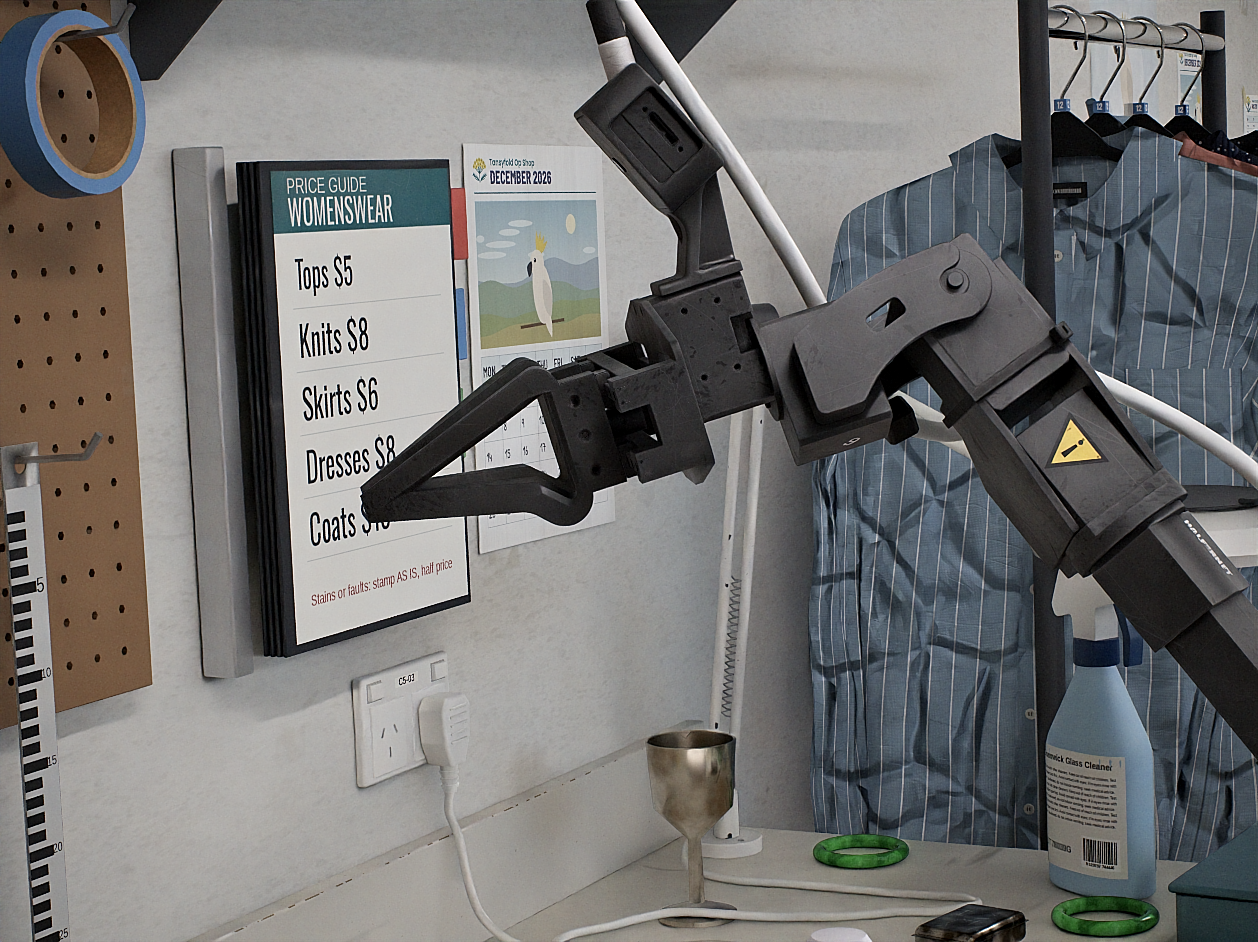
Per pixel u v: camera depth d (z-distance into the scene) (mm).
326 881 1758
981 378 892
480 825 1912
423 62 1871
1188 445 2180
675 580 2238
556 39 2044
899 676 2324
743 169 917
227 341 1619
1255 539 1633
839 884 2012
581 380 872
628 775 2120
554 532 2042
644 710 2188
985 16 2914
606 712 2128
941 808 2323
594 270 2096
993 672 2288
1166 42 2444
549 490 877
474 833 1904
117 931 1573
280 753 1721
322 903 1731
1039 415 2159
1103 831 1948
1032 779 2278
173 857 1621
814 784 2373
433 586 1793
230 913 1674
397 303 1750
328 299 1677
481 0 1942
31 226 1465
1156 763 2224
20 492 1400
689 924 1932
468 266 1923
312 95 1748
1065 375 912
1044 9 2127
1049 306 2150
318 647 1671
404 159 1758
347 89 1785
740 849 2130
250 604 1690
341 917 1751
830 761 2367
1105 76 3308
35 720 1413
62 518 1491
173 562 1618
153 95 1596
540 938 1922
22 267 1459
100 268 1522
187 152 1604
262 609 1645
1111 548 883
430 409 1788
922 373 924
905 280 896
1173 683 2210
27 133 1378
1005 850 2118
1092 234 2199
